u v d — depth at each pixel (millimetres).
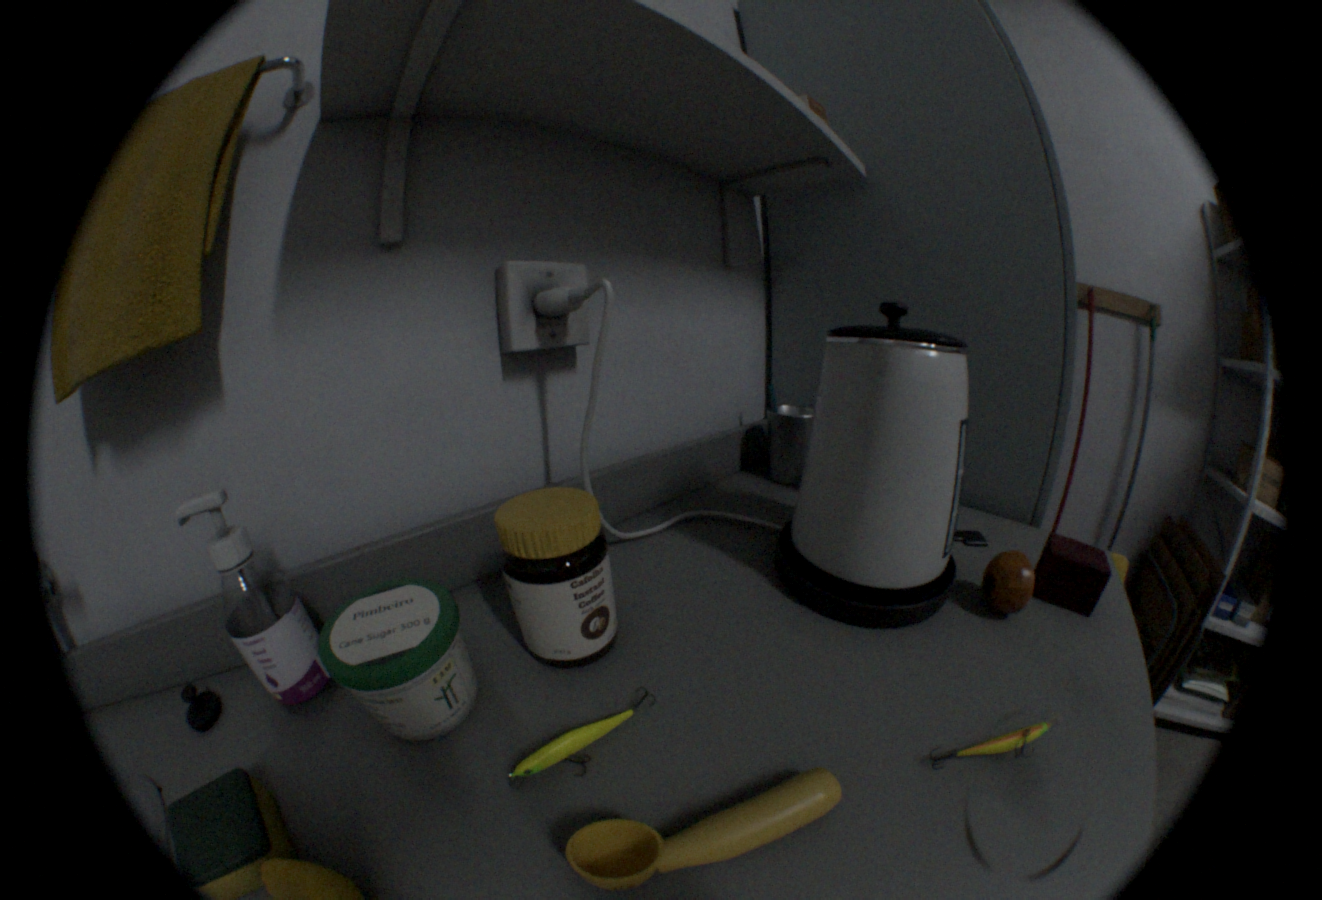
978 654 191
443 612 186
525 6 98
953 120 243
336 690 178
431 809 119
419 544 282
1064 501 855
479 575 328
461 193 250
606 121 275
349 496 254
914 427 211
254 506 190
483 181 259
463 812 122
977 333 350
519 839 114
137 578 85
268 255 153
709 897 88
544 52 153
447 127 213
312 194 160
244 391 170
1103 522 752
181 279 78
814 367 553
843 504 252
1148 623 407
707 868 103
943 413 205
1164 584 363
